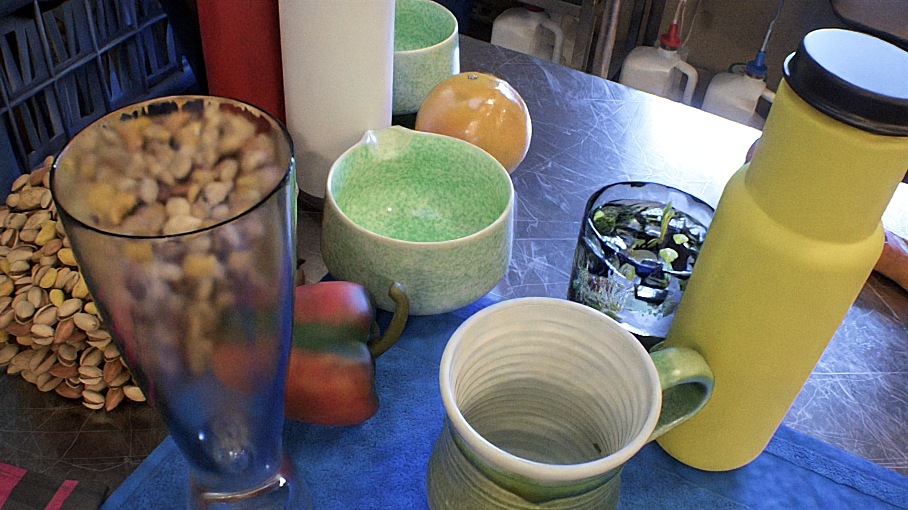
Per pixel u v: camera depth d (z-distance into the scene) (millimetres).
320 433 418
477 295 463
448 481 336
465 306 467
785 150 292
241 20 477
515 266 534
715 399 368
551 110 687
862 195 284
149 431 413
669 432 403
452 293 450
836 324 333
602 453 372
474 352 339
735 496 407
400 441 419
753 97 1723
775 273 311
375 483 398
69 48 530
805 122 279
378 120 522
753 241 312
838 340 505
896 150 270
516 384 374
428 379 452
